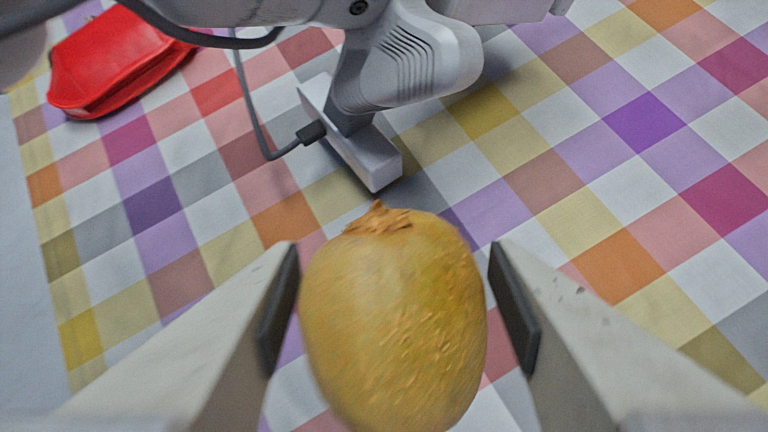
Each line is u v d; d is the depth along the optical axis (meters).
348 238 0.089
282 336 0.085
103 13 0.355
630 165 0.280
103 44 0.340
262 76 0.354
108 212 0.323
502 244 0.098
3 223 0.334
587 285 0.255
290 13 0.157
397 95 0.188
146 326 0.283
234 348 0.064
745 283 0.243
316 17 0.167
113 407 0.053
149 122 0.352
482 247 0.272
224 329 0.068
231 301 0.076
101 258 0.308
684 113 0.289
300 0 0.152
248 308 0.074
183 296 0.288
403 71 0.179
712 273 0.248
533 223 0.274
